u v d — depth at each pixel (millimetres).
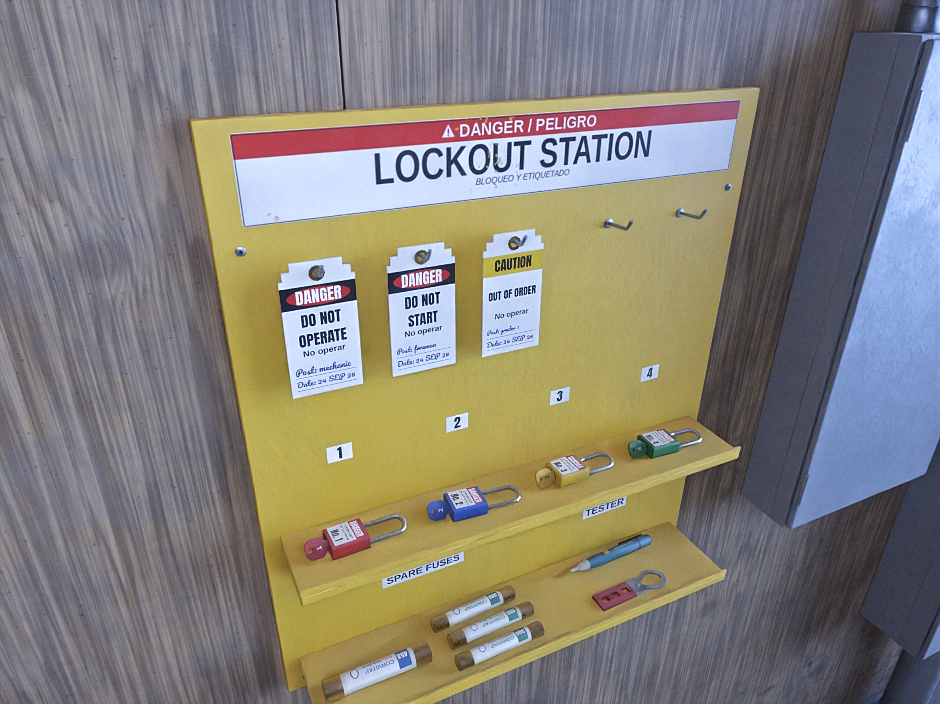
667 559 1060
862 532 1514
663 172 823
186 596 799
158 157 594
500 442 894
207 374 696
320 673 877
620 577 1026
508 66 698
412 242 717
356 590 893
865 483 1191
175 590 789
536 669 1181
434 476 869
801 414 1072
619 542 1092
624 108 761
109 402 665
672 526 1126
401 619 954
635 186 814
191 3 557
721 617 1394
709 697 1527
